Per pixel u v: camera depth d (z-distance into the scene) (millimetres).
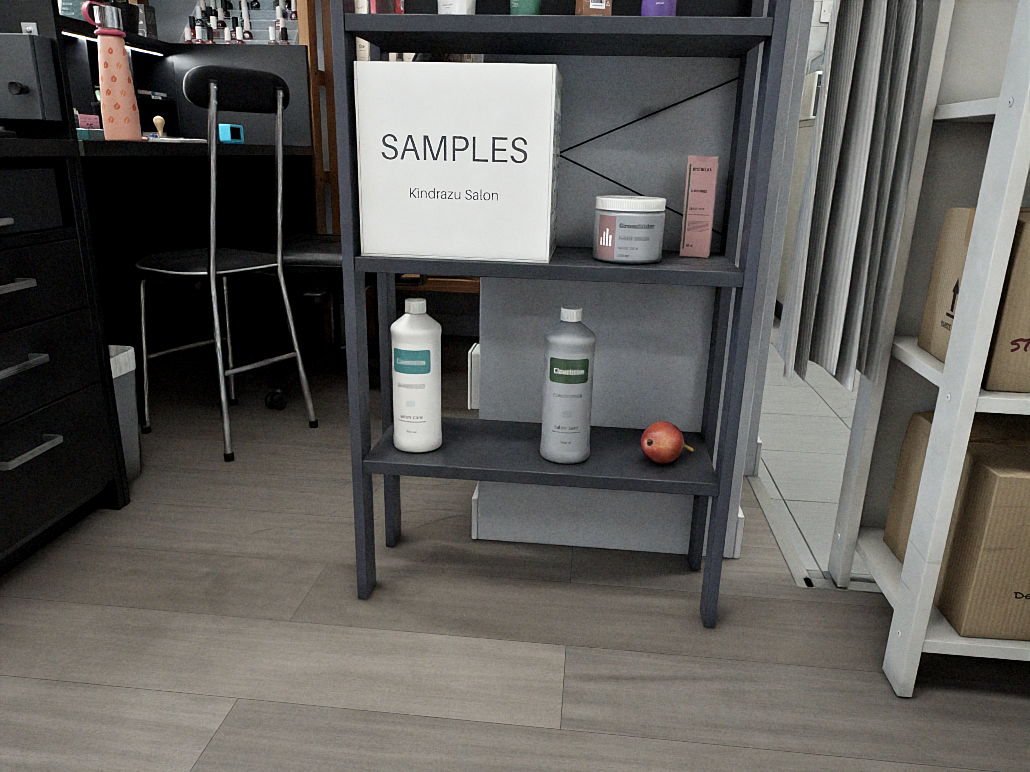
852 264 1126
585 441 1200
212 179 1661
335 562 1385
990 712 1050
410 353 1174
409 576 1346
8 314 1233
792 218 3414
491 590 1310
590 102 1217
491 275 1082
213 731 980
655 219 1076
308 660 1120
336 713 1017
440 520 1552
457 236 1082
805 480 1791
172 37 2872
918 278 1223
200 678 1076
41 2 1290
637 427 1375
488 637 1184
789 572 1392
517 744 972
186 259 1793
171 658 1116
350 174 1060
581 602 1282
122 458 1557
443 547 1447
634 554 1440
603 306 1315
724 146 1216
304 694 1050
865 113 1038
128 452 1668
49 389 1337
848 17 1042
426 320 1182
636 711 1035
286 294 1930
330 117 2788
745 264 1041
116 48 1565
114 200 2478
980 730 1016
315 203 2550
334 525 1521
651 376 1343
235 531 1487
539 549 1449
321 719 1005
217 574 1337
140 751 945
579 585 1332
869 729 1013
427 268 1089
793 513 1624
